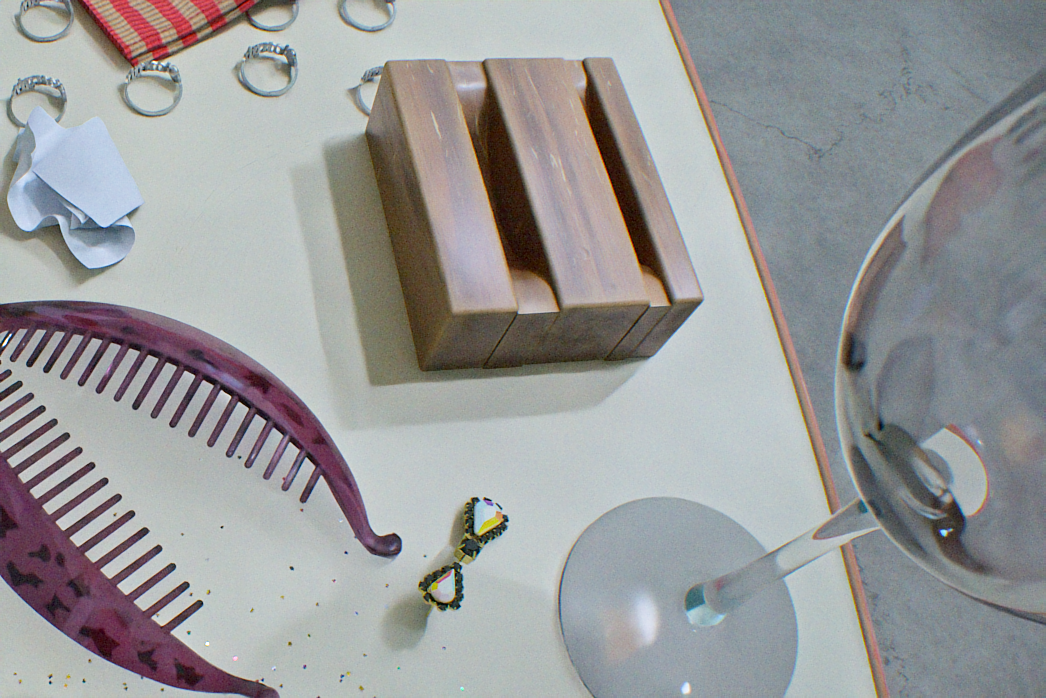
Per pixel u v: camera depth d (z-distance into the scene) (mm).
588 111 309
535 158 292
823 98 1344
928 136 1321
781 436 292
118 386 298
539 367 301
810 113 1331
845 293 1206
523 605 271
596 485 285
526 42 357
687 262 277
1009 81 1375
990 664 1005
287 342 304
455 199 285
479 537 273
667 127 341
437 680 263
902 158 1302
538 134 296
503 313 271
